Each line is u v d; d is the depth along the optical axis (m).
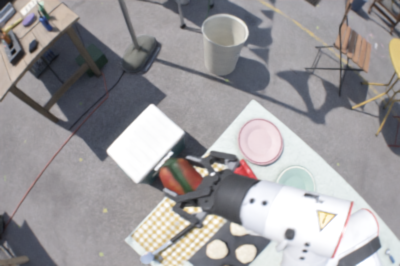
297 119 1.617
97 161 1.508
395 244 0.606
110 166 1.498
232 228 0.653
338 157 1.518
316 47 1.833
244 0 2.040
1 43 1.015
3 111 1.643
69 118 1.614
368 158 1.509
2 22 1.056
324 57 1.823
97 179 1.466
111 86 1.701
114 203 1.416
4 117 1.621
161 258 0.646
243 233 0.646
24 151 1.516
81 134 1.572
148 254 0.610
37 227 1.314
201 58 1.780
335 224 0.193
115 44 1.842
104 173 1.481
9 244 1.222
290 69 1.761
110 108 1.639
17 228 1.288
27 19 1.022
